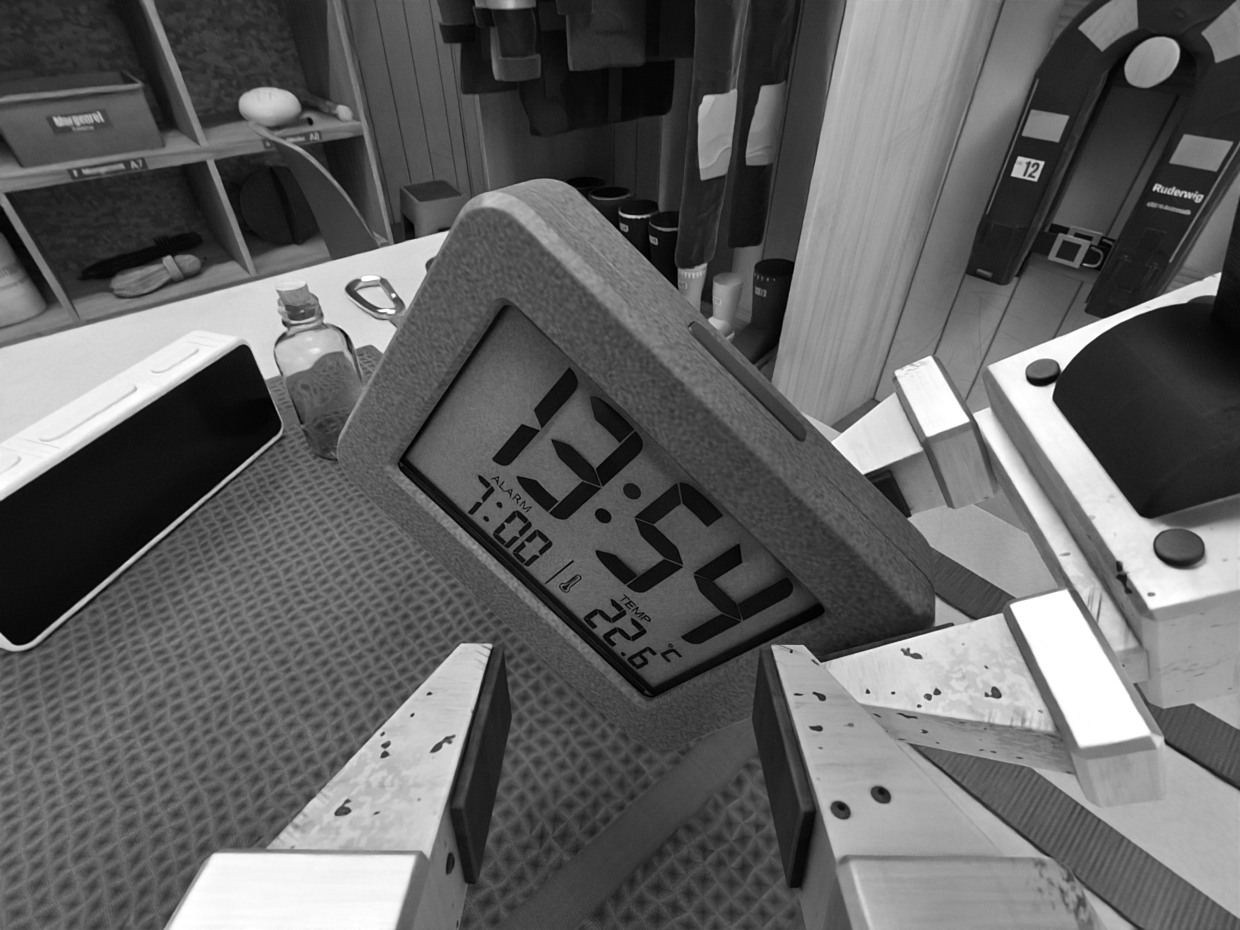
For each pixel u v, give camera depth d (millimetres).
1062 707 97
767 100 1413
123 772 227
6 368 439
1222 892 203
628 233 2042
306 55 2410
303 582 293
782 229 1921
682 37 1577
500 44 1442
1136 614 98
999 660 109
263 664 260
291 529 319
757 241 1664
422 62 2789
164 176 2379
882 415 156
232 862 73
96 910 195
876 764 88
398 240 2898
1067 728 95
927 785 85
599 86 1640
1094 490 109
